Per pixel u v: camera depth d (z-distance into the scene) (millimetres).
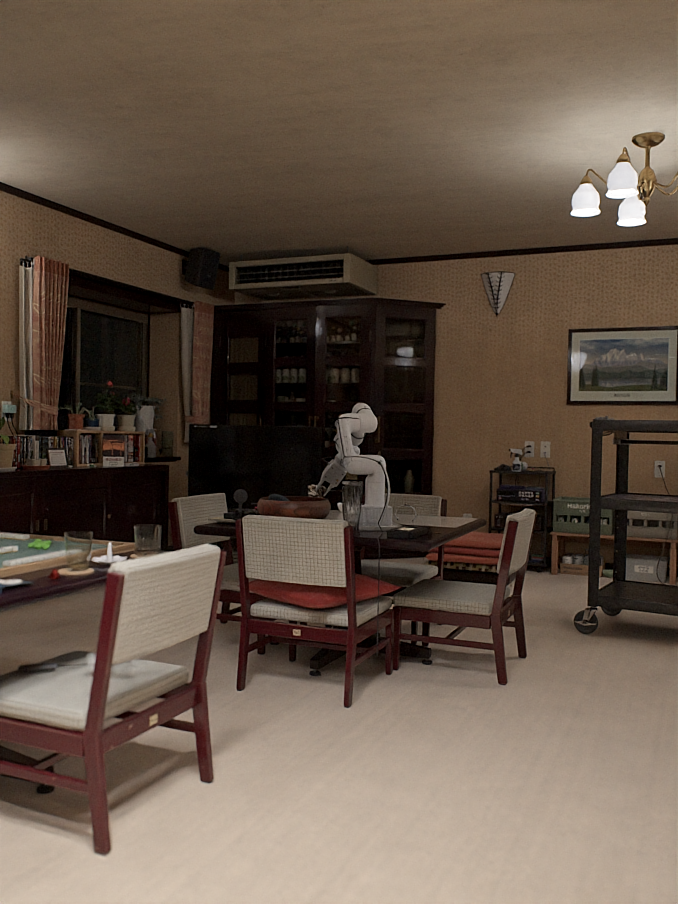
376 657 3580
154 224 5772
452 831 2015
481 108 3622
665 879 1814
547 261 6233
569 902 1716
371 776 2330
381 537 3089
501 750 2544
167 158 4370
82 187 4925
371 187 4809
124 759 2415
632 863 1880
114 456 5391
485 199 5004
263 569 3022
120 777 2289
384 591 3183
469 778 2330
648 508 3903
